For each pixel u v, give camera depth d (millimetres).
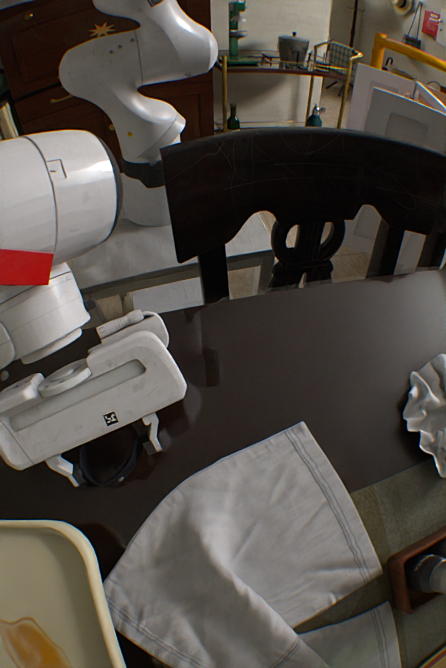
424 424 332
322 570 263
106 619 197
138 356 284
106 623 194
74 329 249
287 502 302
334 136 375
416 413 337
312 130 370
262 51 1353
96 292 564
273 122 1845
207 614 245
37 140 140
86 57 303
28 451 267
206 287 521
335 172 421
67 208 157
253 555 277
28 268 154
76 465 309
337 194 451
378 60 1352
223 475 319
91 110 1188
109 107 396
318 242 521
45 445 272
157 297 971
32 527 234
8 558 224
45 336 231
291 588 256
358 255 1486
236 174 389
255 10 1083
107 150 169
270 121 1836
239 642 223
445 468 293
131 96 385
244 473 319
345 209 472
